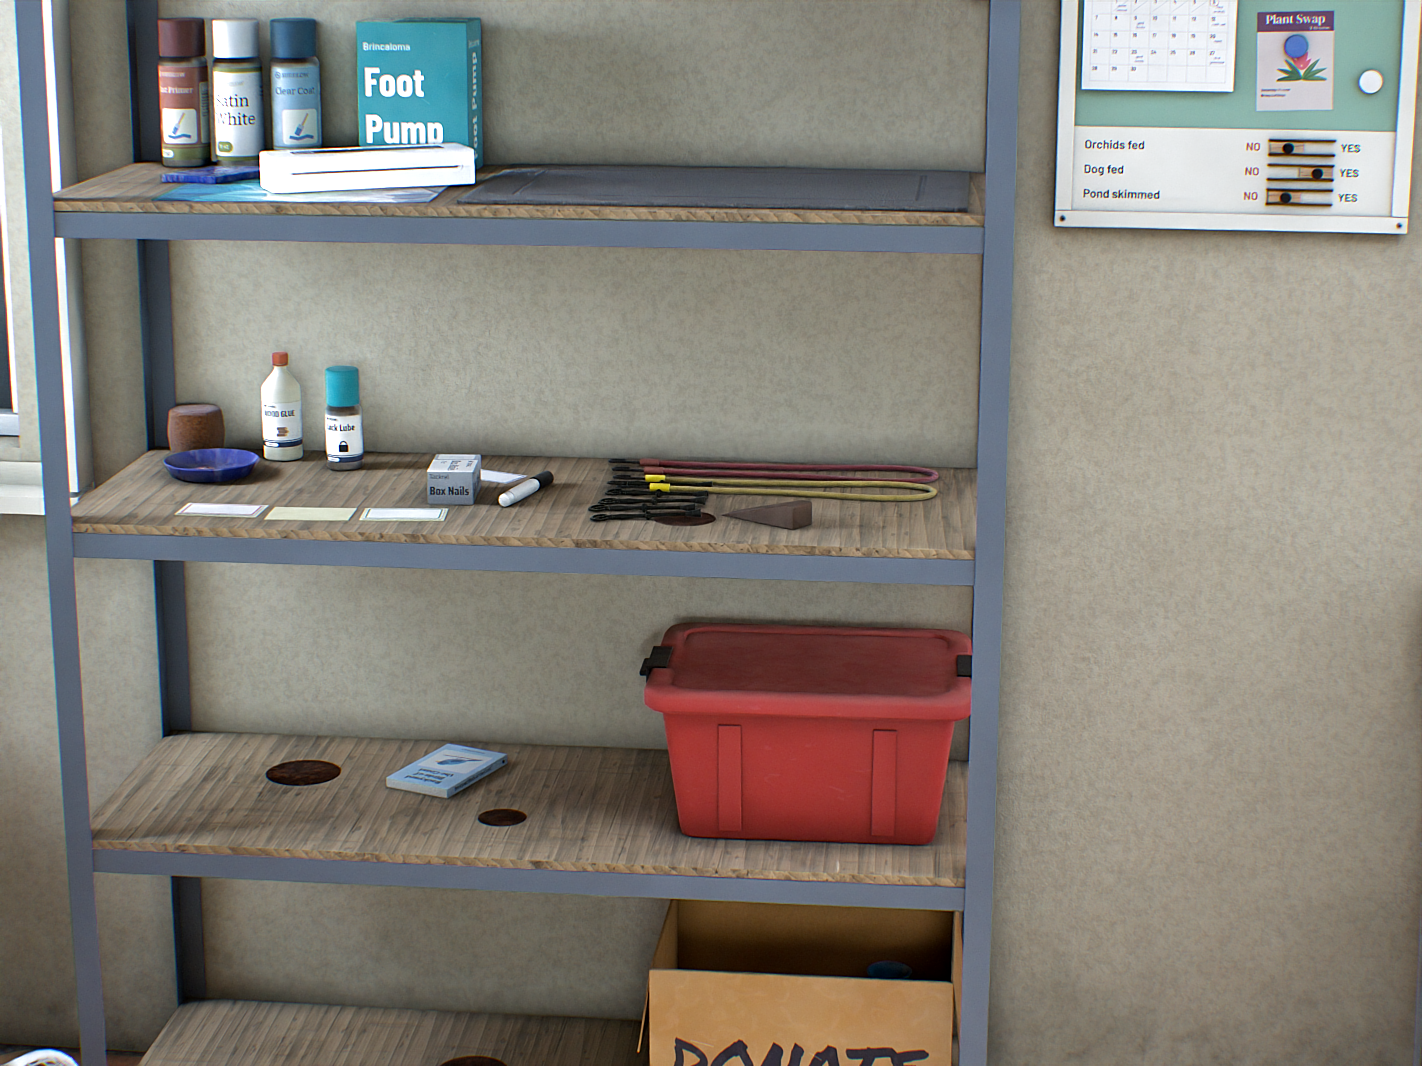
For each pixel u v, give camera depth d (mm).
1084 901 3731
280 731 3796
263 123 3505
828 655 3479
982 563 3156
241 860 3361
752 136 3508
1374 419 3515
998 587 3162
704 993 3399
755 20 3469
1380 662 3598
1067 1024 3781
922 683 3363
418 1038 3780
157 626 3735
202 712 3802
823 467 3558
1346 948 3707
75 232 3174
